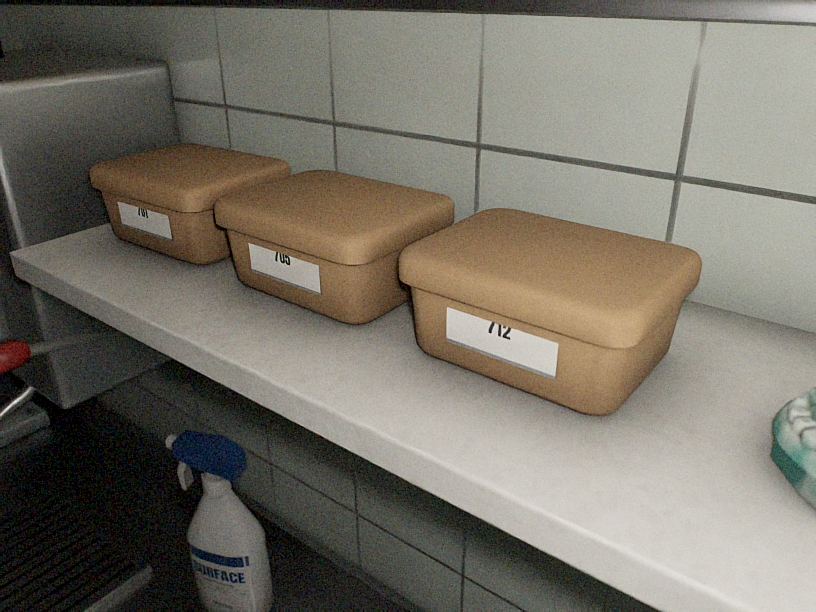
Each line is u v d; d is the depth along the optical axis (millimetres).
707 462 301
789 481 288
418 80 522
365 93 559
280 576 898
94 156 672
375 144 572
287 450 838
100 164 541
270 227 419
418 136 541
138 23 718
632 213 453
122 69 672
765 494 282
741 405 340
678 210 433
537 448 312
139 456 1115
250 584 803
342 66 564
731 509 274
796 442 280
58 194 654
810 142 373
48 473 1089
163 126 723
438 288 350
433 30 498
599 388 319
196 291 471
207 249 503
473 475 296
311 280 420
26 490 1052
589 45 431
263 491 915
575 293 313
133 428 1097
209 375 408
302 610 849
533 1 441
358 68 554
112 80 666
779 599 234
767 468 297
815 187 380
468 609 724
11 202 622
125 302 457
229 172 512
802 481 278
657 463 301
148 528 978
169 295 466
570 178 472
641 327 298
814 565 247
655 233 448
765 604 233
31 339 701
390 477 726
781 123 379
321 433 355
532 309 318
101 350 736
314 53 578
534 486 289
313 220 410
